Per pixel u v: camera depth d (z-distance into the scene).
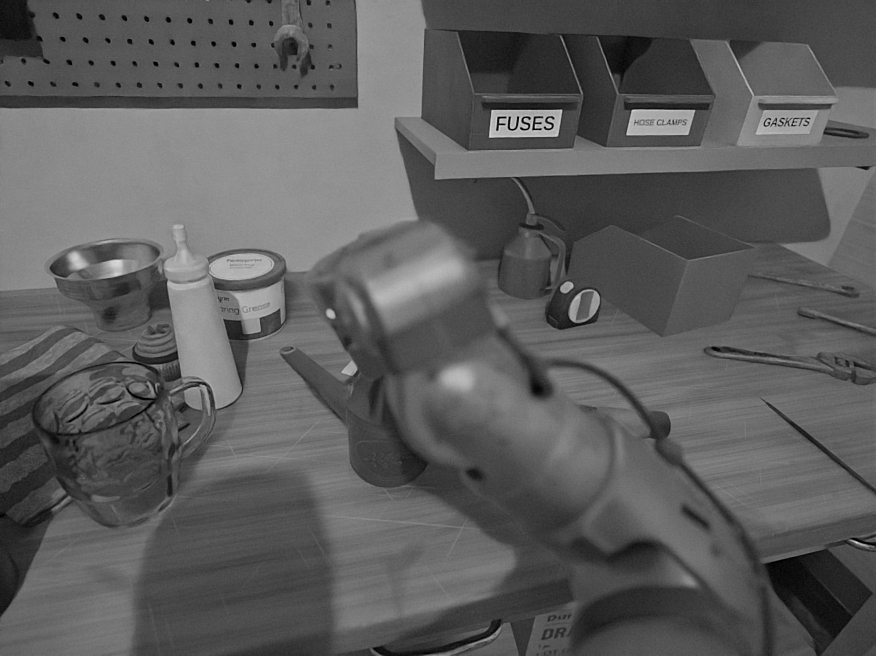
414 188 0.862
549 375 0.649
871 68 0.948
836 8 0.874
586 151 0.630
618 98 0.621
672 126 0.654
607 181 0.939
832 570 1.233
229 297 0.647
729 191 1.014
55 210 0.754
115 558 0.413
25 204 0.741
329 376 0.453
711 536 0.223
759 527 0.460
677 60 0.702
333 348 0.684
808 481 0.509
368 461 0.466
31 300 0.766
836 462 0.533
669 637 0.172
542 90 0.692
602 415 0.245
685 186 0.984
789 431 0.573
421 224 0.206
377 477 0.473
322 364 0.652
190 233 0.815
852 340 0.748
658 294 0.729
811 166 0.721
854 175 1.066
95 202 0.761
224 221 0.817
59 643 0.357
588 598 0.241
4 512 0.442
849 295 0.868
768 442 0.556
